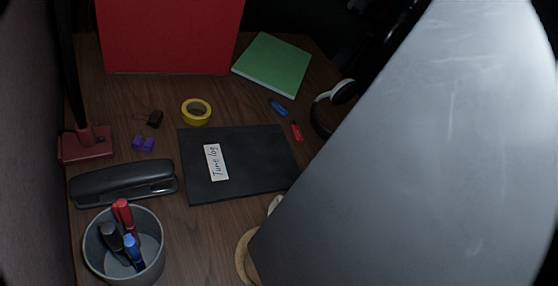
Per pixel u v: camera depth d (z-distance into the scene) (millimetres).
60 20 220
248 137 498
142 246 336
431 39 63
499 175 55
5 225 176
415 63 68
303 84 682
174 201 392
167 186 393
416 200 75
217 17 483
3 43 214
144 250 334
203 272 345
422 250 76
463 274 65
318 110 635
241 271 356
